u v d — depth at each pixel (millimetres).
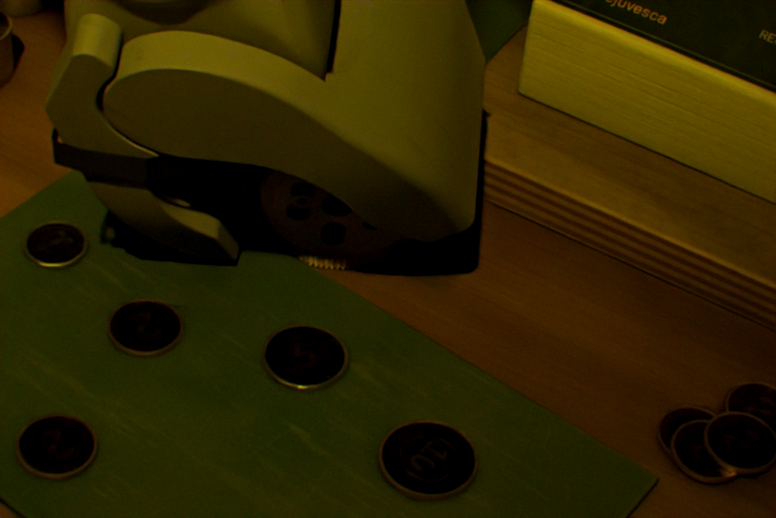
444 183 431
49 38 569
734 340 493
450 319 487
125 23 380
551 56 526
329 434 444
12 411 437
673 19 510
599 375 476
